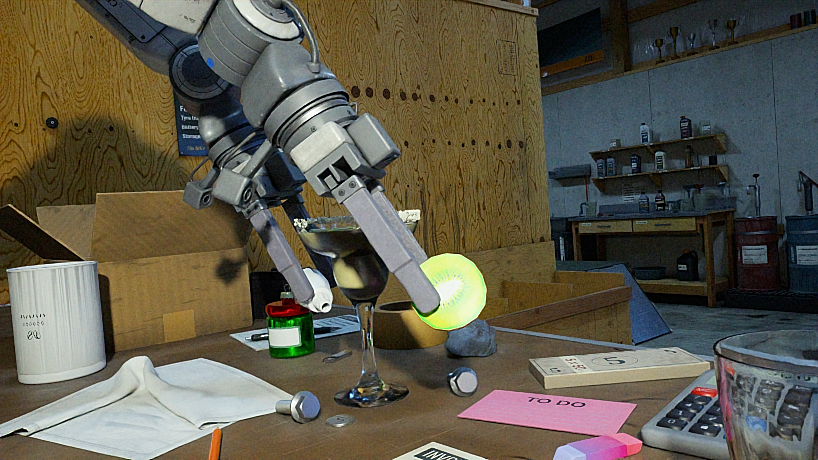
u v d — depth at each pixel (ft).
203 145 6.848
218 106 2.014
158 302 3.080
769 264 17.818
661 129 21.311
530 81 10.407
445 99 9.183
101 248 2.865
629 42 22.648
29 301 2.398
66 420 1.897
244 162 1.951
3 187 5.699
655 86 21.356
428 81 8.982
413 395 1.890
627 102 22.244
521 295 9.471
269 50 1.445
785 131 18.265
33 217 5.843
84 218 3.978
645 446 1.375
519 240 10.140
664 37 21.585
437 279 1.429
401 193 8.621
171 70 2.007
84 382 2.389
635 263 22.514
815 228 16.684
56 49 5.997
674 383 1.809
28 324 2.403
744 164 19.252
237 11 1.431
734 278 19.497
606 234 21.227
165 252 3.094
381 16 8.475
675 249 21.263
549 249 10.515
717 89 19.715
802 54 17.755
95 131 6.196
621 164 22.637
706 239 18.505
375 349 2.573
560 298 8.883
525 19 10.364
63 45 6.035
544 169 10.584
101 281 2.912
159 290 3.085
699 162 20.362
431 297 1.376
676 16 21.193
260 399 1.954
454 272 1.430
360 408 1.803
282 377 2.231
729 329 15.585
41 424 1.795
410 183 8.726
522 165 10.228
